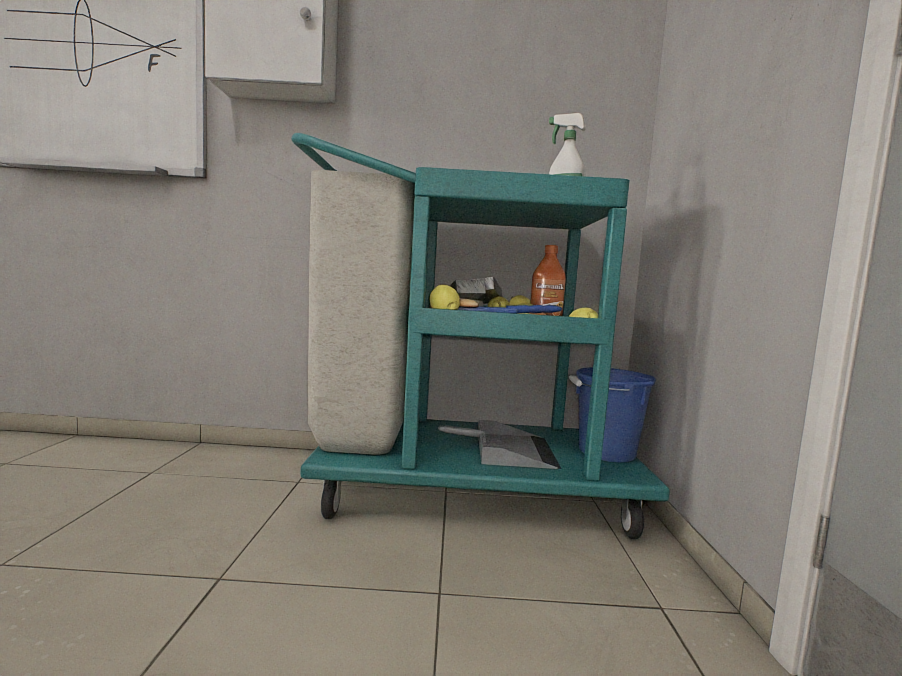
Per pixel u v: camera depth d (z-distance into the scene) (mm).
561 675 743
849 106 735
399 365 1165
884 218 664
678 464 1210
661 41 1472
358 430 1174
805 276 806
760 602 857
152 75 1493
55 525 1079
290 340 1606
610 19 1467
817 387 748
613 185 1045
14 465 1380
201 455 1537
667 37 1441
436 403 1624
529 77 1491
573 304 1479
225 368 1621
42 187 1557
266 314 1596
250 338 1607
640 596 949
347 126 1518
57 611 814
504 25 1474
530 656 777
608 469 1214
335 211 1106
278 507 1228
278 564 983
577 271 1562
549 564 1042
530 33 1475
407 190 1109
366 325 1139
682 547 1147
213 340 1610
